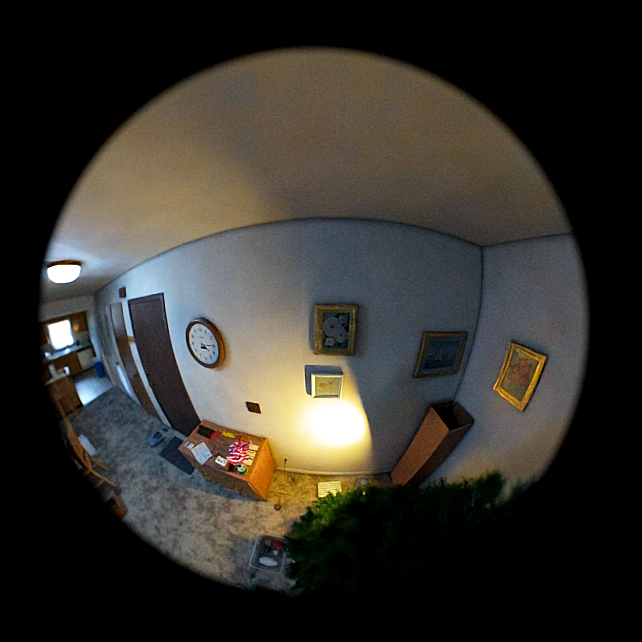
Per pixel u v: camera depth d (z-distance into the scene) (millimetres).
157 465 769
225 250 784
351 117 133
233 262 797
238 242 767
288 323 851
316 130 179
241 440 1024
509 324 450
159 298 898
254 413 1053
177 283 863
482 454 397
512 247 354
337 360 876
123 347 1200
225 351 940
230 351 935
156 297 900
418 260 701
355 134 182
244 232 751
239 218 626
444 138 108
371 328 815
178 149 129
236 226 717
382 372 870
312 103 103
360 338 833
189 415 1223
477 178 165
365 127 156
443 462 716
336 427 1009
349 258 742
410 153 200
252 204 515
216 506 646
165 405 1284
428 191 335
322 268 767
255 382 972
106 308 1101
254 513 693
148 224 383
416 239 674
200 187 314
